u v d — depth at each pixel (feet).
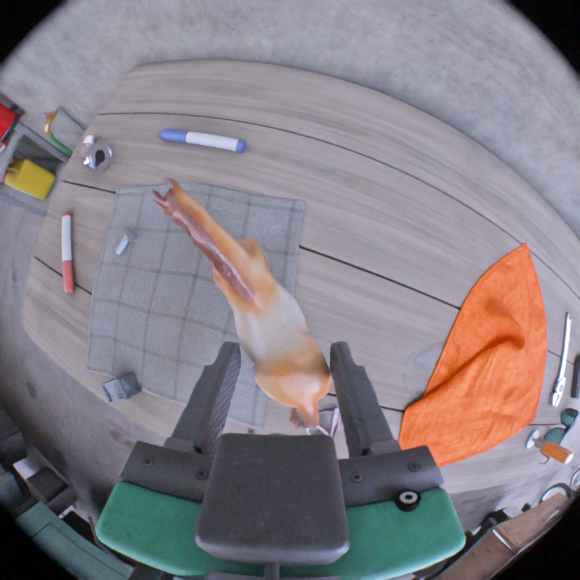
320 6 0.566
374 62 0.822
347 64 0.899
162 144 0.974
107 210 0.957
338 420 0.882
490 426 0.843
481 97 0.686
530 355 0.879
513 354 0.795
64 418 3.484
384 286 0.921
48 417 3.478
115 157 0.977
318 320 0.916
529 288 0.905
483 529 1.947
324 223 0.938
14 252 3.759
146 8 0.541
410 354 0.902
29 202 3.490
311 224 0.938
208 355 0.908
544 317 0.892
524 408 0.858
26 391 3.518
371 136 0.963
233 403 0.895
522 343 0.773
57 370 3.559
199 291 0.924
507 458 0.839
